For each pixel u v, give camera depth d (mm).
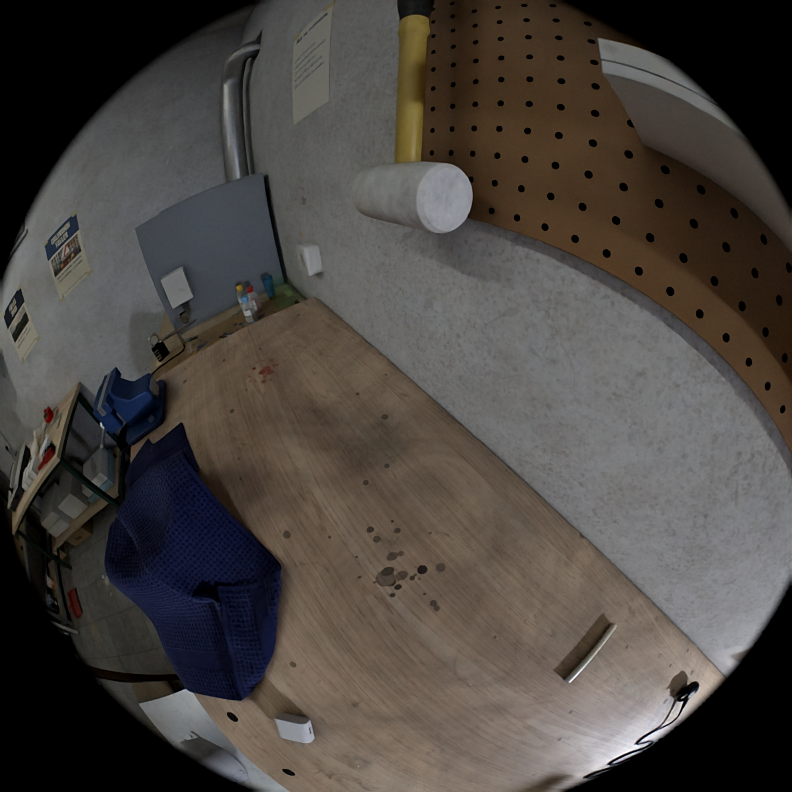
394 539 299
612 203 102
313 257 550
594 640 177
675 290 96
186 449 364
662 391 147
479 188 173
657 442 163
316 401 449
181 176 637
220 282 735
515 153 129
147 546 174
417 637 215
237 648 164
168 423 403
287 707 125
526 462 334
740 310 57
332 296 617
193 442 378
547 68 54
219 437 390
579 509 280
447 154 170
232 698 108
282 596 237
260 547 275
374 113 205
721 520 101
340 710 136
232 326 724
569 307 192
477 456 380
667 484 161
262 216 688
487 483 350
